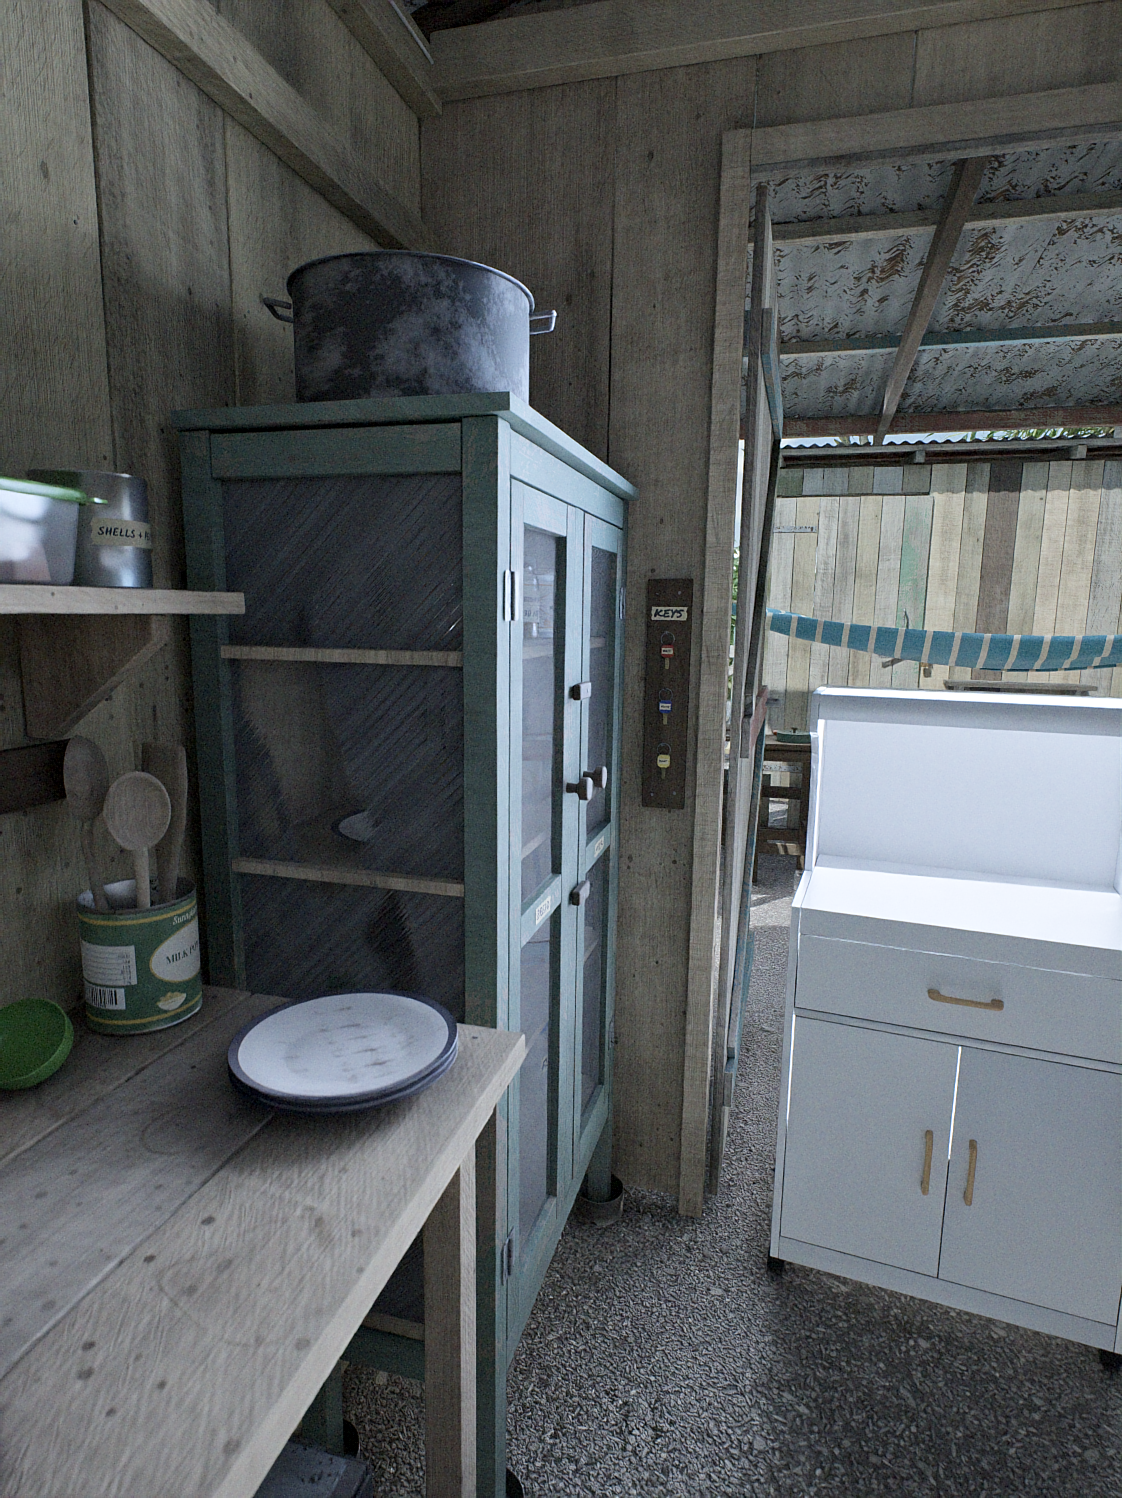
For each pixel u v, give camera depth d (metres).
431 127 1.661
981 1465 1.313
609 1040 1.747
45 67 0.876
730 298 1.540
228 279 1.164
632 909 1.799
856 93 1.457
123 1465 0.457
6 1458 0.460
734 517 1.622
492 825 1.011
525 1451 1.324
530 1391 1.426
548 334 1.663
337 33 1.380
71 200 0.915
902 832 1.826
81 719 0.898
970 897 1.618
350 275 1.007
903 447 5.238
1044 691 5.327
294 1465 0.964
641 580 1.686
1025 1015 1.435
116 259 0.978
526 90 1.603
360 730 1.063
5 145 0.838
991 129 1.394
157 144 1.027
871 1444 1.344
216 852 1.125
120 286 0.986
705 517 1.634
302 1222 0.639
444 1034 0.854
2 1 0.827
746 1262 1.717
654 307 1.600
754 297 1.578
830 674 5.635
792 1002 1.578
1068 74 1.375
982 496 5.252
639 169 1.570
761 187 1.546
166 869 0.969
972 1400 1.422
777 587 5.641
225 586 1.081
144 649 0.840
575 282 1.633
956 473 5.270
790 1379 1.456
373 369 1.019
